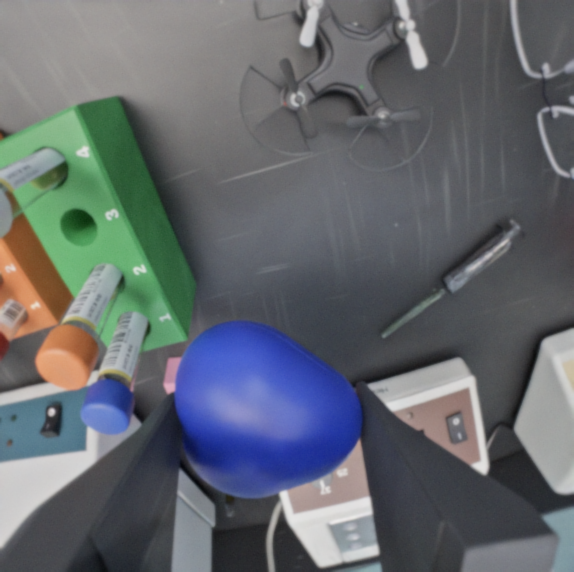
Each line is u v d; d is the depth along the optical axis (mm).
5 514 213
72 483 79
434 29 163
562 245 250
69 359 114
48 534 63
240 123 188
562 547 364
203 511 377
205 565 332
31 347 264
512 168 211
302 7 140
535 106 188
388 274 253
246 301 256
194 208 214
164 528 101
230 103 181
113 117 159
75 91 167
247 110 184
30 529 64
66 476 224
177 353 278
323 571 411
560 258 258
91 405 129
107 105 154
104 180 141
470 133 197
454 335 295
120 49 158
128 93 171
